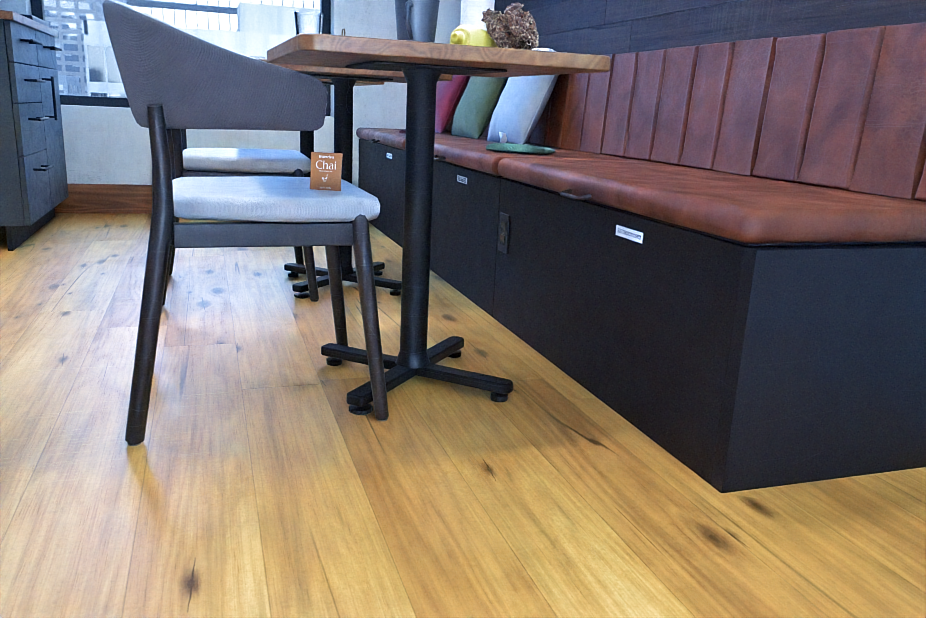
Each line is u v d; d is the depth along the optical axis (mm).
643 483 1367
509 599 1026
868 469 1442
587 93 2839
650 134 2431
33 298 2374
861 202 1413
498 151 2524
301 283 2532
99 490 1256
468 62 1393
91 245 3220
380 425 1559
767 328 1281
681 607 1027
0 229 3477
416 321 1752
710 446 1368
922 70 1518
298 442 1464
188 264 2950
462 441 1502
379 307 2460
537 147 2452
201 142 4144
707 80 2156
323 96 1380
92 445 1413
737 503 1312
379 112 4397
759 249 1245
